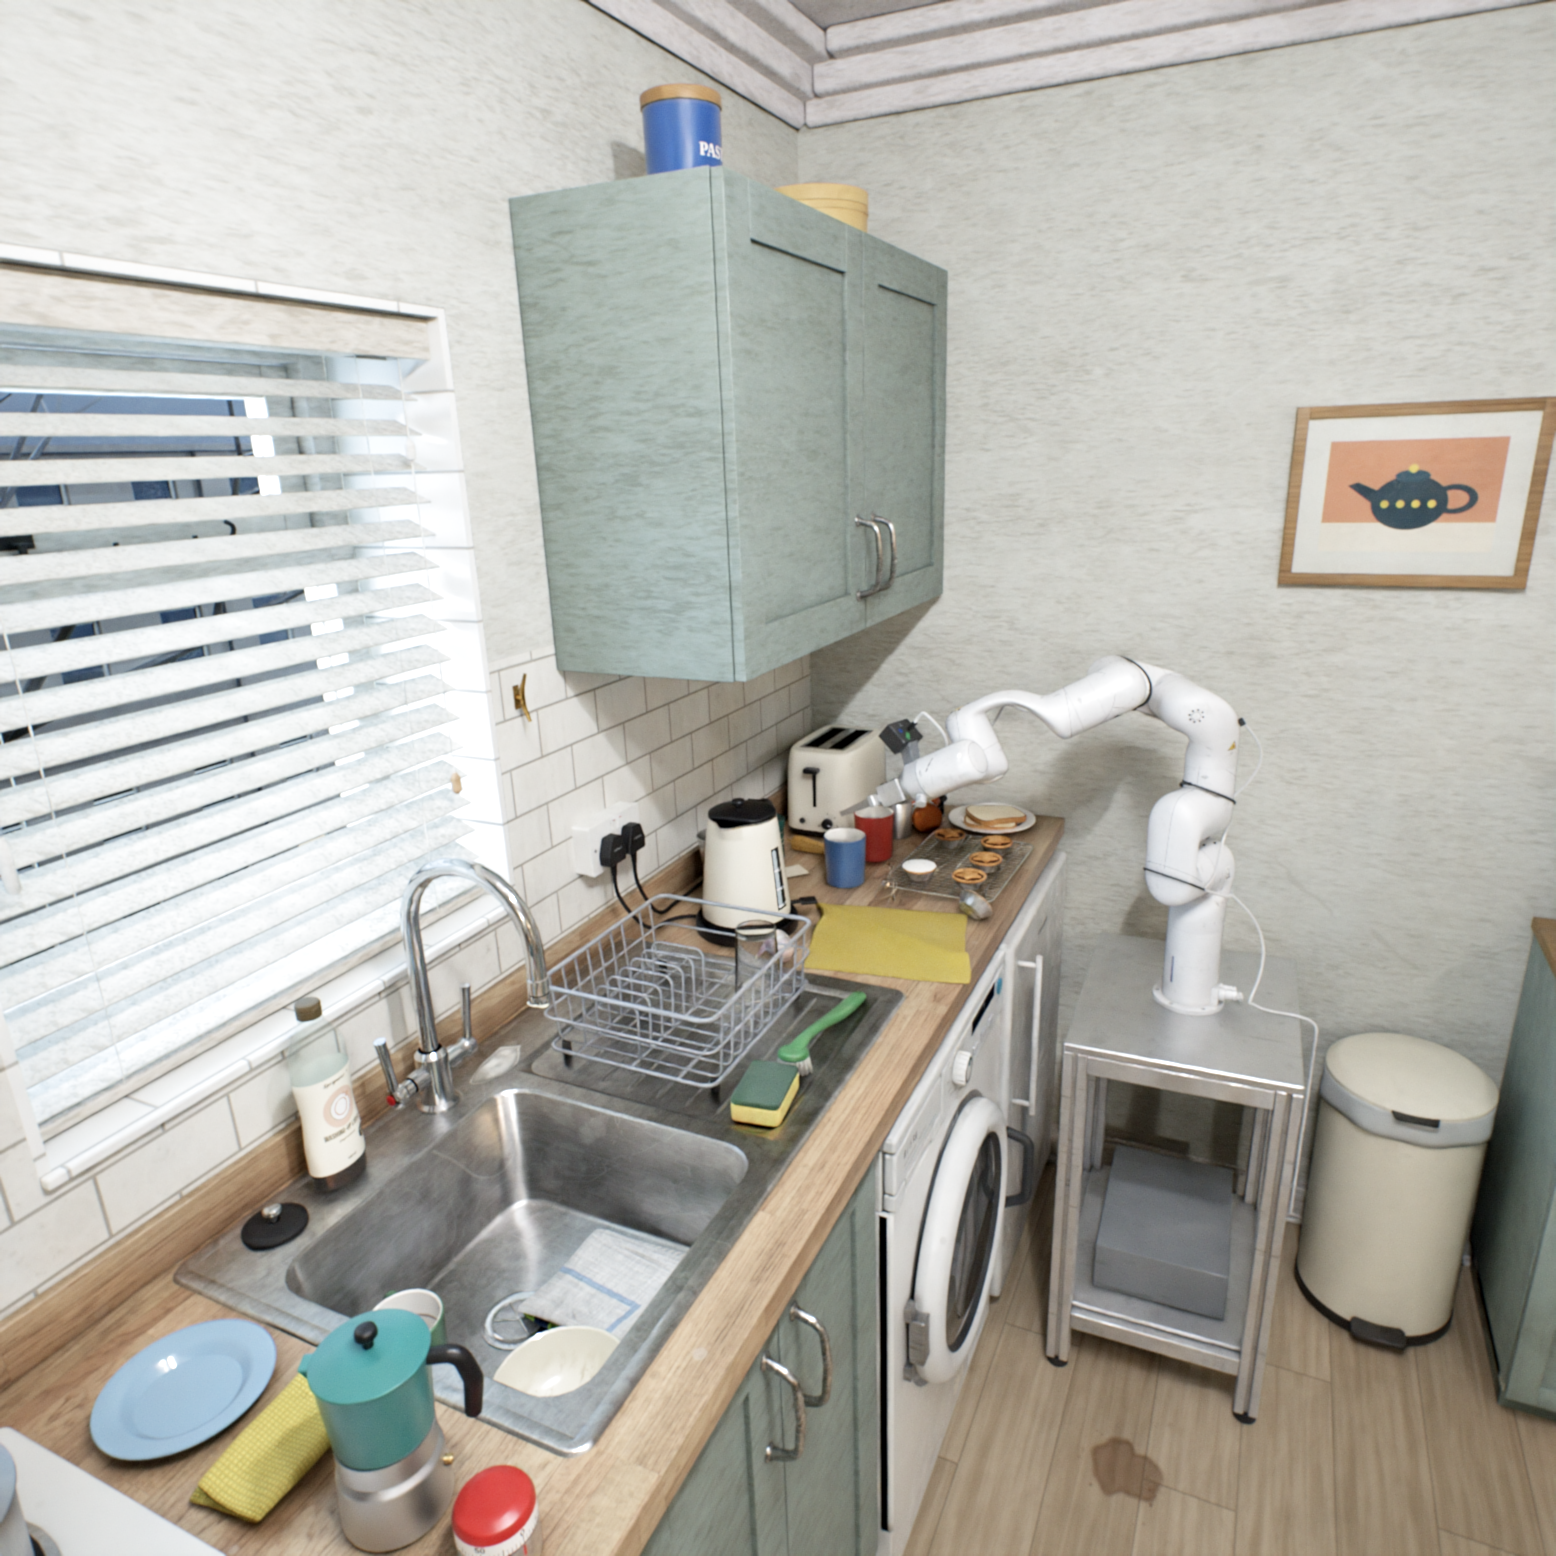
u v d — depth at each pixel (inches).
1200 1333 74.99
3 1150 37.41
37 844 39.83
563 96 58.62
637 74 64.58
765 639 59.76
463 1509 30.39
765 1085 52.36
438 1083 52.51
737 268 52.49
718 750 83.43
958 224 81.56
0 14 33.70
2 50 33.86
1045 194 78.40
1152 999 76.34
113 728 42.36
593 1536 31.93
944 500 87.86
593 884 69.44
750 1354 39.41
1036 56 74.89
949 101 78.79
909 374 77.80
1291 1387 77.24
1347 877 83.69
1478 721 76.63
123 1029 43.31
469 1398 31.81
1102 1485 70.46
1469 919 80.82
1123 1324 76.51
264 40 42.04
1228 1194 82.93
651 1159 52.01
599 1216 54.46
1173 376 78.38
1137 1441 73.47
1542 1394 71.37
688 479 55.83
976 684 92.02
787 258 57.99
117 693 41.83
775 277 56.94
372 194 47.58
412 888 49.03
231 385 45.01
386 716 61.76
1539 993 75.10
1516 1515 67.62
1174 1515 68.34
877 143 82.31
